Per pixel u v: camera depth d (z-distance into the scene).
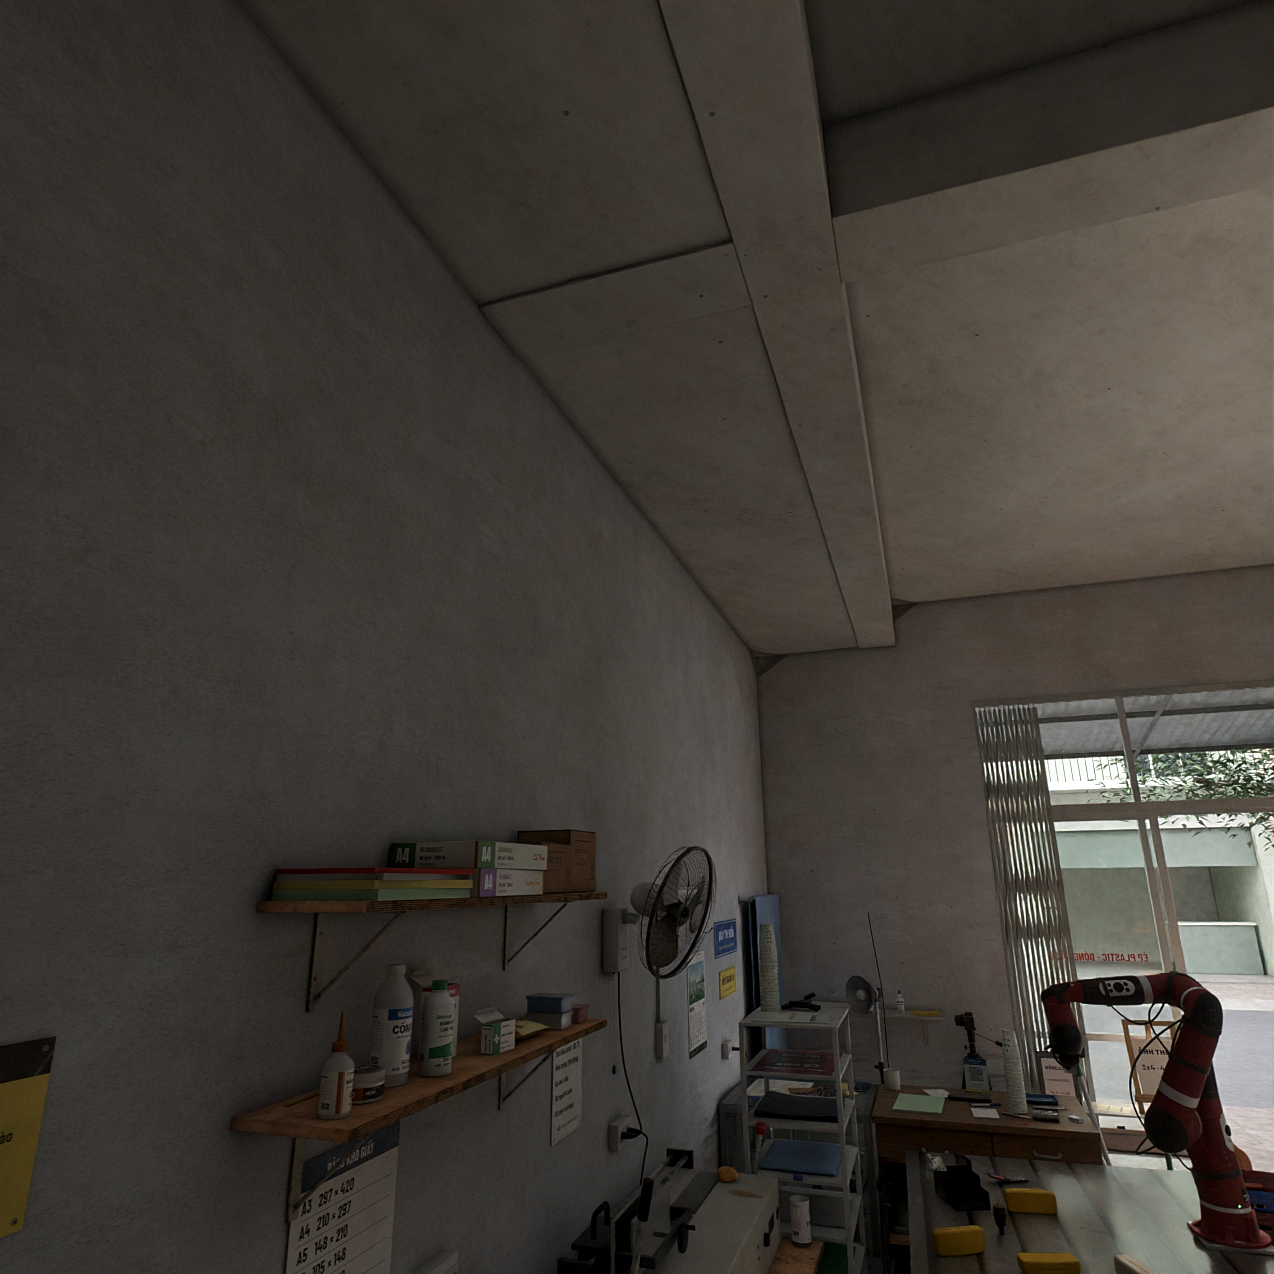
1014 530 4.587
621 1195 2.663
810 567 4.331
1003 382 3.219
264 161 1.553
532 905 2.282
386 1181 1.577
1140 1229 2.621
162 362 1.283
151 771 1.191
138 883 1.153
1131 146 1.834
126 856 1.140
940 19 1.855
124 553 1.186
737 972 4.502
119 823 1.135
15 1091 0.968
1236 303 2.783
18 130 1.098
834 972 5.293
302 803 1.475
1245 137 1.813
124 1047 1.108
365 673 1.685
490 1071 1.573
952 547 4.816
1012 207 2.000
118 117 1.251
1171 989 2.651
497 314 2.367
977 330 2.912
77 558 1.117
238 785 1.341
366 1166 1.528
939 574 5.240
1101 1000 2.701
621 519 3.386
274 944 1.379
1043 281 2.675
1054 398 3.328
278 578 1.476
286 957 1.401
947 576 5.276
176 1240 1.150
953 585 5.438
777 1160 2.967
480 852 1.625
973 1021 4.784
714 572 4.391
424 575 1.934
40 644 1.056
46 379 1.100
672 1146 3.186
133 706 1.174
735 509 3.649
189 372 1.332
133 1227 1.093
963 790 5.338
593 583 2.999
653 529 3.824
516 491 2.459
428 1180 1.709
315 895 1.337
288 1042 1.385
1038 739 5.271
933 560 5.010
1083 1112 3.628
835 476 3.329
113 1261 1.062
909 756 5.507
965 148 1.959
